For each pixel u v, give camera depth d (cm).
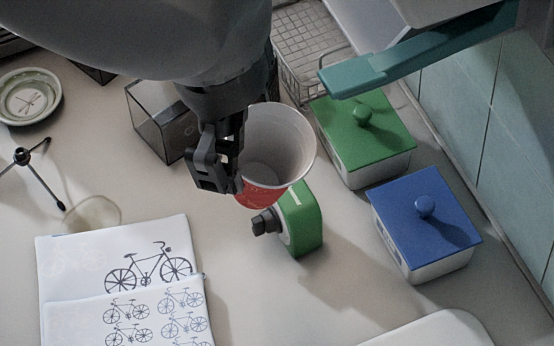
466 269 118.3
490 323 114.1
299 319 115.3
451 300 116.0
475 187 124.1
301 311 115.9
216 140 86.8
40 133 132.4
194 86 75.7
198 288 115.9
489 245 120.0
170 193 126.1
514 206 115.1
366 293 117.0
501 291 116.4
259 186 89.9
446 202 117.3
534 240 113.1
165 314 114.7
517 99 105.4
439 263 114.3
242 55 73.1
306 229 115.8
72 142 131.3
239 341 114.0
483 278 117.5
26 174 128.6
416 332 112.8
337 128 124.1
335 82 86.9
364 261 119.4
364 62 88.1
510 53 103.3
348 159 121.3
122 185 127.1
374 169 122.6
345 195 125.0
